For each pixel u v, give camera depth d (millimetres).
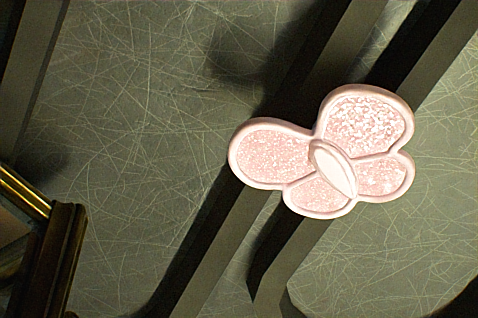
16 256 328
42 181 333
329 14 280
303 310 380
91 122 315
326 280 367
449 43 279
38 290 293
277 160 293
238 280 368
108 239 353
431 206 339
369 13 273
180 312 365
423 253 356
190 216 344
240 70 300
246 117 313
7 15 287
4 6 285
